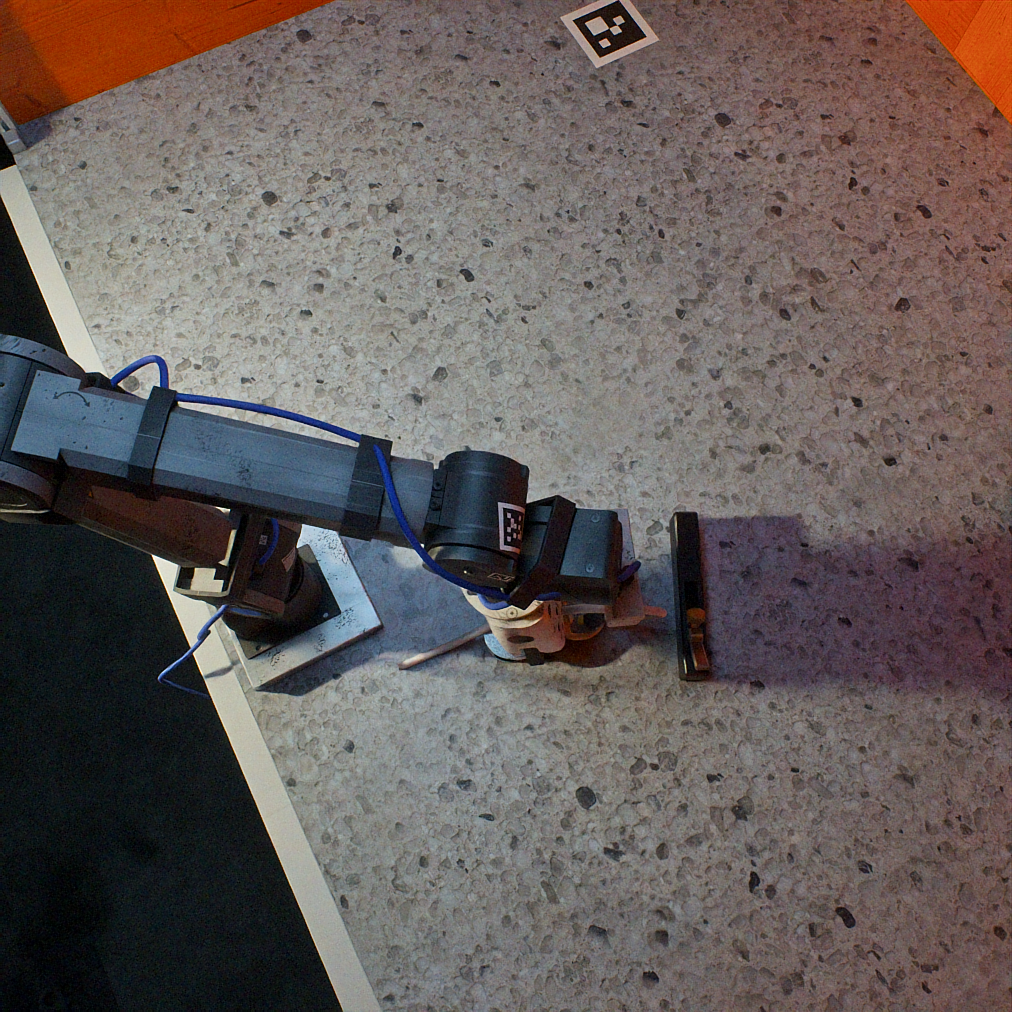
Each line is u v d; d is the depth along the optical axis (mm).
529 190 1056
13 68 1020
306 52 1119
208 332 998
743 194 1055
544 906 818
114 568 1720
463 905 818
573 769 855
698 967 802
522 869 827
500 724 867
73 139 1078
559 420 966
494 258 1028
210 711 1638
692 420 966
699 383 979
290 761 857
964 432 962
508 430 962
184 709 1639
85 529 1744
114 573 1717
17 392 489
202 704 1642
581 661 886
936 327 1001
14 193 1058
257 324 1001
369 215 1045
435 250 1031
